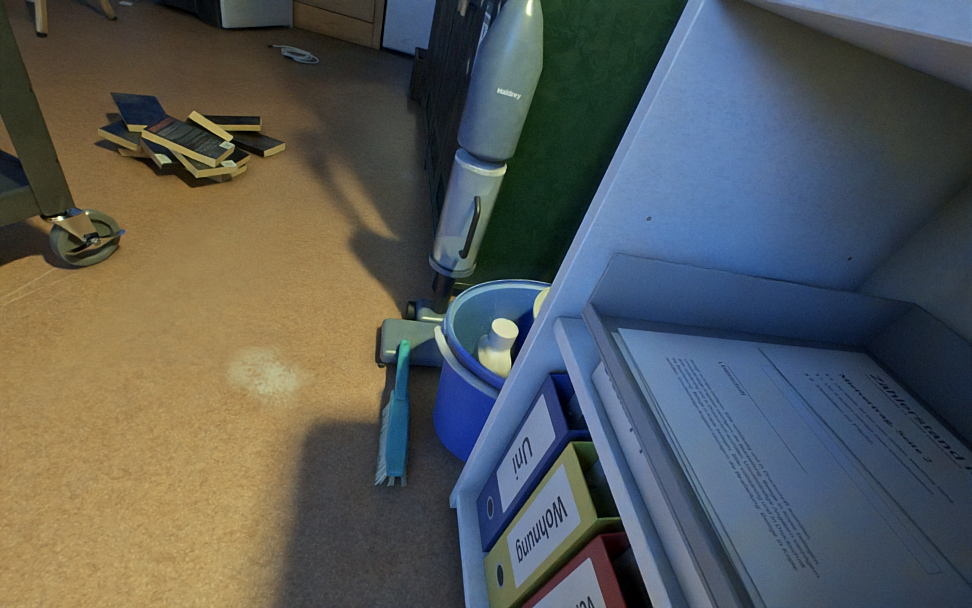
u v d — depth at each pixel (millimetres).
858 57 309
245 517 623
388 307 1039
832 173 373
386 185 1501
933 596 242
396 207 1406
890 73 320
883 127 350
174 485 629
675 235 394
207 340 830
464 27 1145
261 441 712
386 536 656
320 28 2790
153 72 1673
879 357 444
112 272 890
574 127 864
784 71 308
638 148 332
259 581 572
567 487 414
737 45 292
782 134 341
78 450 629
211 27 2295
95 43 1729
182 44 1987
